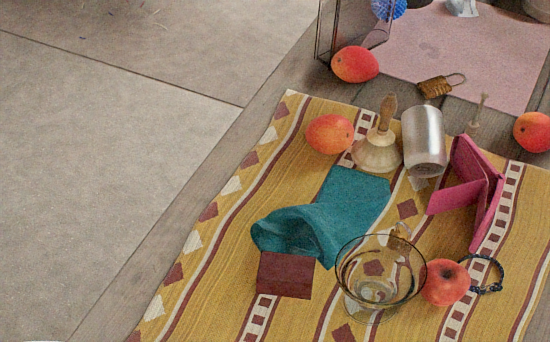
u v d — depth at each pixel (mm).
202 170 1254
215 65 2423
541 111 1362
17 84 2354
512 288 1123
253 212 1200
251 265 1140
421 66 1420
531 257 1158
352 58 1335
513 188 1244
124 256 1970
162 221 1188
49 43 2476
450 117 1344
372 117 1332
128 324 1074
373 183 1238
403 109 1353
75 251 1974
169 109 2300
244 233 1175
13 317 1845
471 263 1151
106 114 2281
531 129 1247
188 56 2447
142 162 2168
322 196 1221
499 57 1444
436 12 1523
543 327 1087
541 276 1137
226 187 1228
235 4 2620
